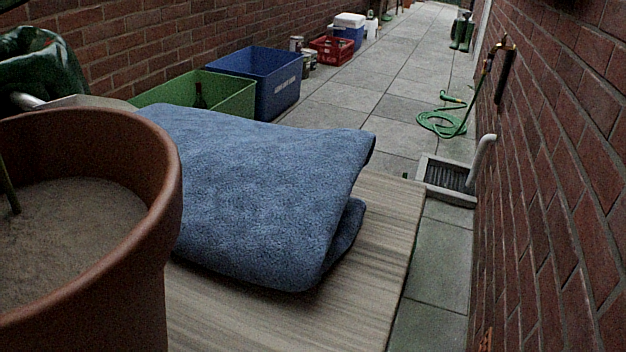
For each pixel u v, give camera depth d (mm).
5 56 380
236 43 2286
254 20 2404
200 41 1940
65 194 151
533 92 1030
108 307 88
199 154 252
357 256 255
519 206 909
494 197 1254
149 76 1651
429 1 9419
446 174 1822
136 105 1593
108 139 160
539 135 885
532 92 1043
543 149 824
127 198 156
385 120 2316
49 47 409
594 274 435
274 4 2589
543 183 766
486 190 1432
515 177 1033
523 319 646
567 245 552
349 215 276
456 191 1700
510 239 913
